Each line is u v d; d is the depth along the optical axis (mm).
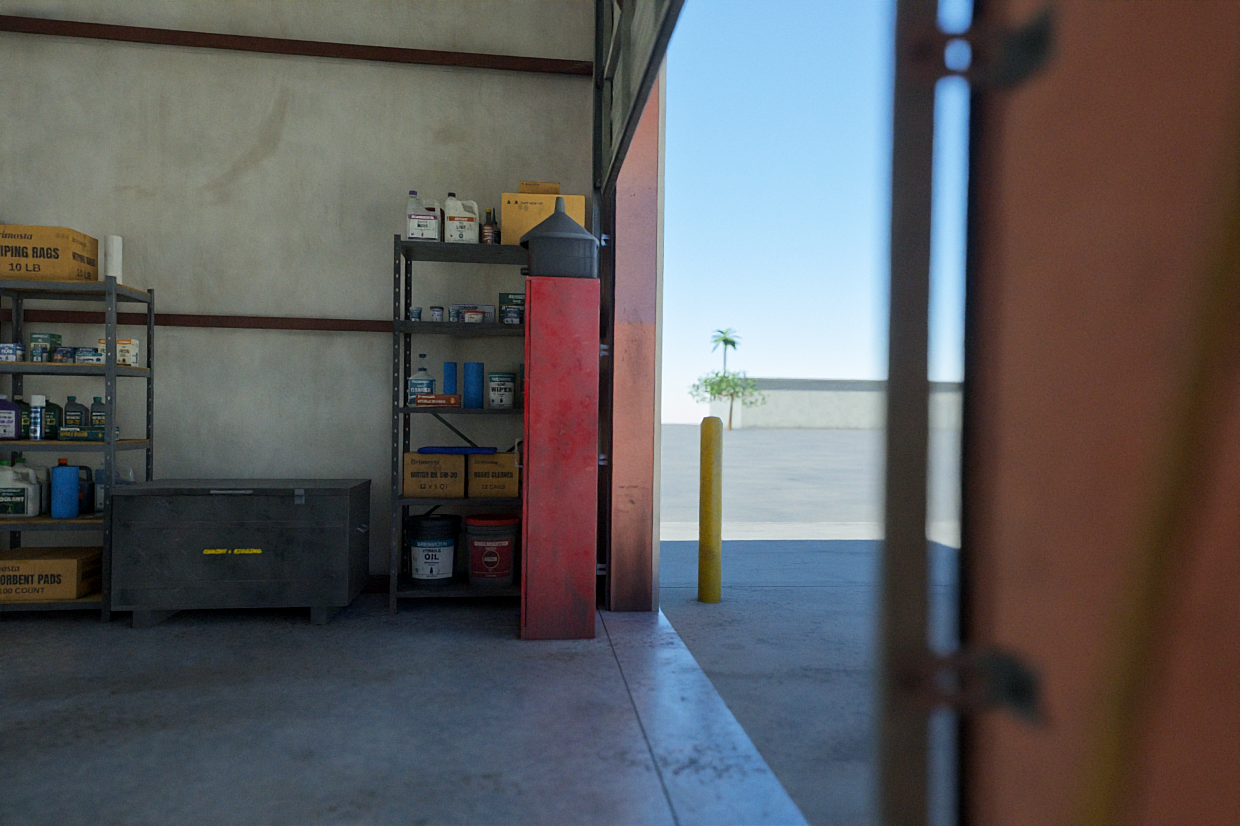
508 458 4660
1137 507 657
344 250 4996
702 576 4826
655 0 2693
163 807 2296
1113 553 683
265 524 4188
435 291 5070
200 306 4921
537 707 3069
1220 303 464
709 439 4804
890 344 816
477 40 5088
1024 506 802
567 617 3992
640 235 4558
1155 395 641
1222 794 581
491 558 4594
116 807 2298
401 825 2197
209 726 2870
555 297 3973
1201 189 602
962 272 881
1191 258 610
